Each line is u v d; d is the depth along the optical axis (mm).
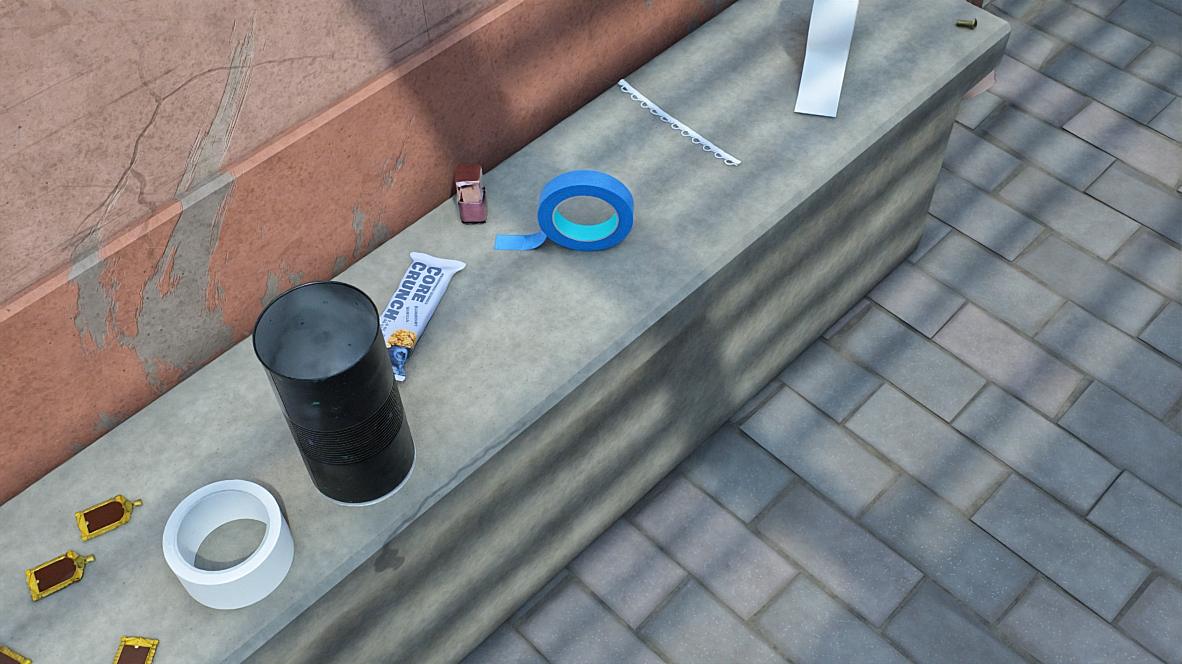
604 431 1322
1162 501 1514
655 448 1467
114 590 1011
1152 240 1791
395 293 1186
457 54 1175
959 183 1875
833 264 1555
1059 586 1450
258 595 994
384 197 1219
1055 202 1845
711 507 1529
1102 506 1512
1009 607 1436
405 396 1127
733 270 1251
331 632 1125
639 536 1507
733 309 1393
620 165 1312
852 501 1529
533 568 1402
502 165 1318
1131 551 1476
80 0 863
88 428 1100
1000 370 1649
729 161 1310
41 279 980
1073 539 1484
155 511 1057
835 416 1611
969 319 1705
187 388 1141
